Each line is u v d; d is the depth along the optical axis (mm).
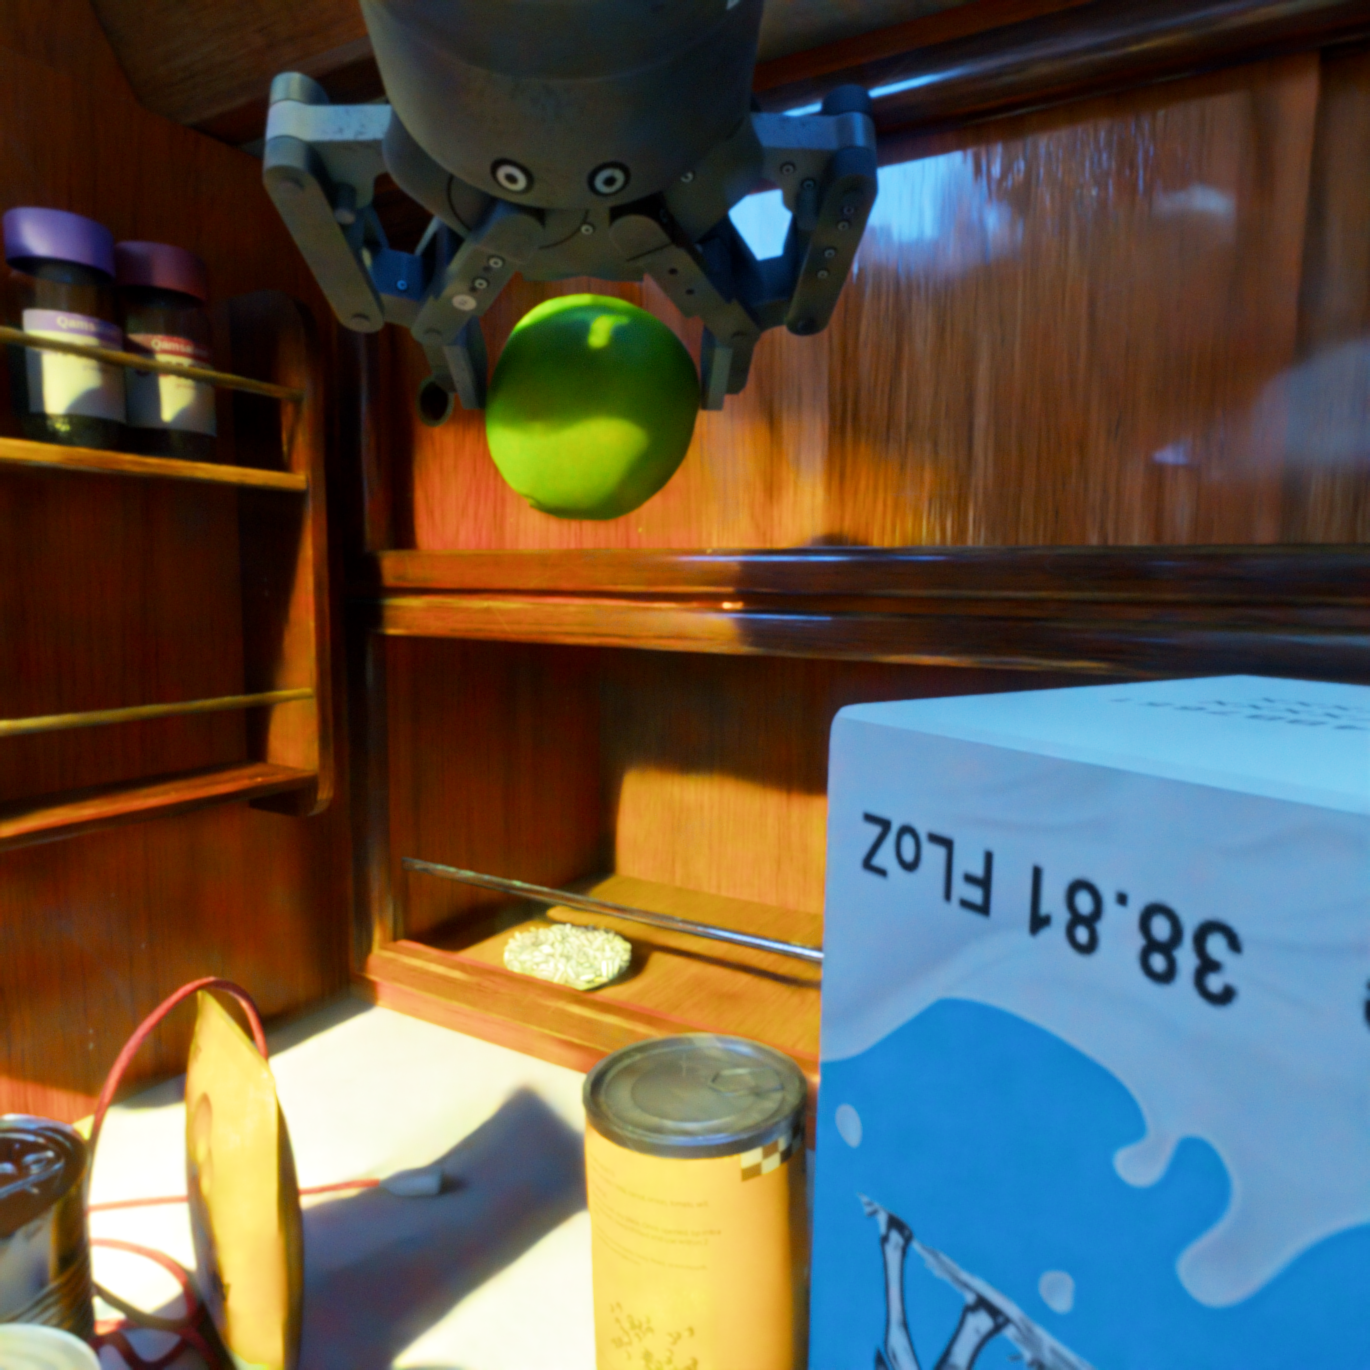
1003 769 80
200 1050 335
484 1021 582
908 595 412
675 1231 293
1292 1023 62
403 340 583
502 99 161
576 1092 529
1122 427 390
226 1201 300
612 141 170
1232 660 352
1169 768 69
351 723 596
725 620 456
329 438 596
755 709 793
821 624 432
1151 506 387
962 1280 87
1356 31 337
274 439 523
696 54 161
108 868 496
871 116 217
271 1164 295
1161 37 346
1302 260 363
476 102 163
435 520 584
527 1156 469
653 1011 529
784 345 460
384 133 208
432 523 586
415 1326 362
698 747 824
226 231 527
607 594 506
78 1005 488
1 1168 281
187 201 507
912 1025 91
